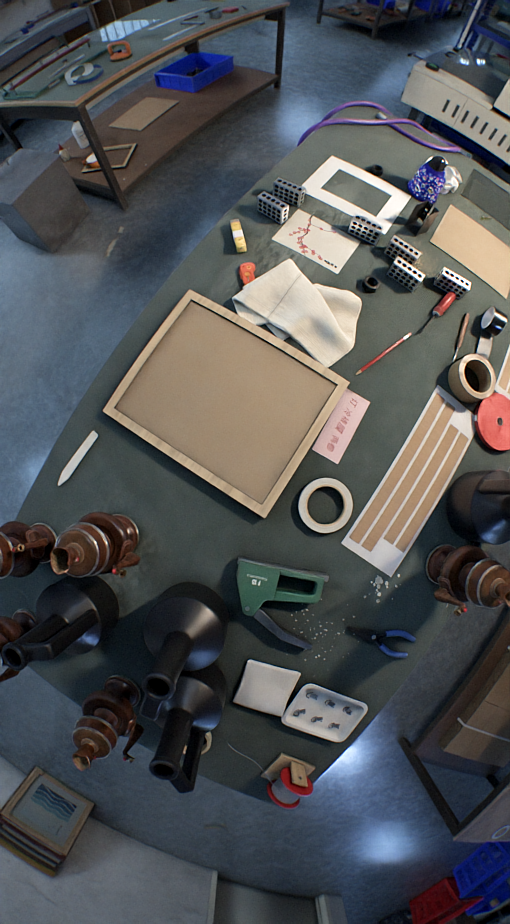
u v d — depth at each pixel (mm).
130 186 1518
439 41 1870
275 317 696
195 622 564
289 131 1678
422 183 678
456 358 710
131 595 680
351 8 1632
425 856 1399
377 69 1760
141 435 677
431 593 681
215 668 654
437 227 731
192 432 682
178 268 718
